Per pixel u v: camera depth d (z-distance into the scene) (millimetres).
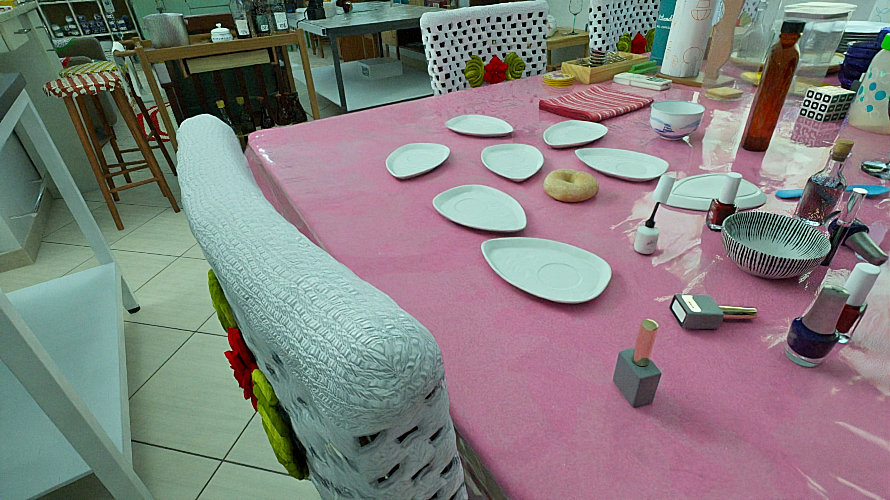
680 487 326
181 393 1401
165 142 3445
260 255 245
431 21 1215
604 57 1308
